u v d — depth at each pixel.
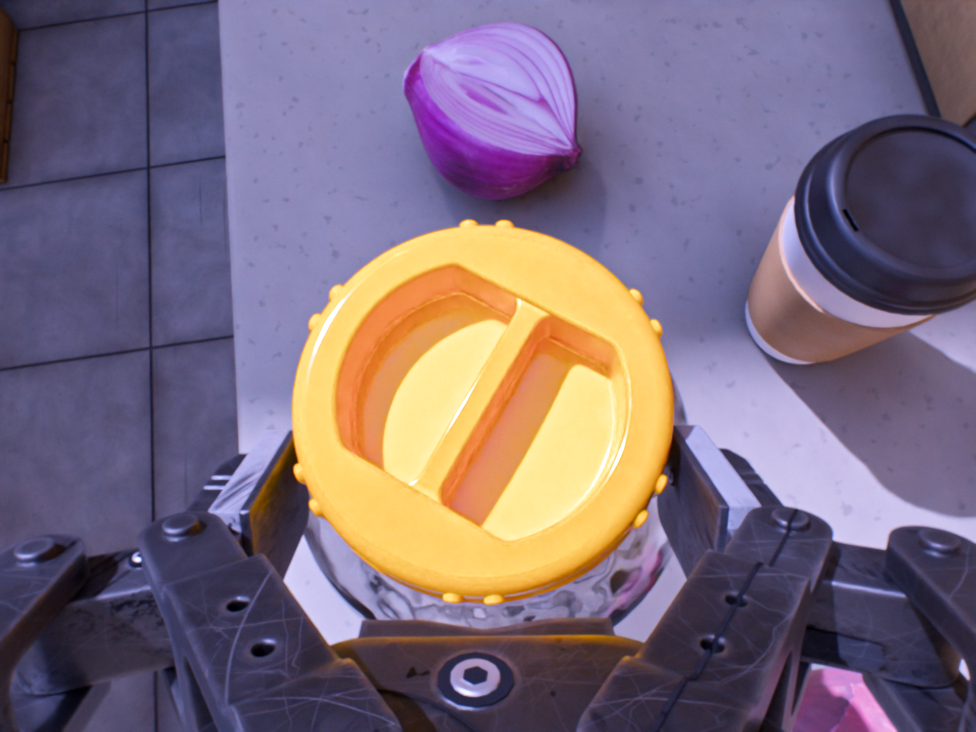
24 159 1.163
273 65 0.372
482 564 0.128
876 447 0.305
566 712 0.075
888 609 0.101
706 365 0.318
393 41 0.372
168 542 0.106
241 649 0.076
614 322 0.138
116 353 1.071
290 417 0.322
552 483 0.144
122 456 1.025
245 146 0.360
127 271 1.101
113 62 1.205
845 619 0.103
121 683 0.944
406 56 0.369
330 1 0.380
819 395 0.312
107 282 1.098
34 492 1.017
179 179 1.139
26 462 1.029
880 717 0.222
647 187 0.343
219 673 0.073
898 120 0.226
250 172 0.356
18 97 1.196
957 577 0.095
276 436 0.144
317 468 0.134
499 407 0.148
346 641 0.087
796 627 0.084
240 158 0.358
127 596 0.103
